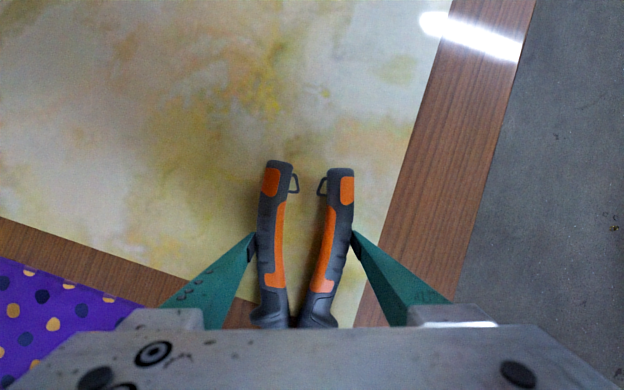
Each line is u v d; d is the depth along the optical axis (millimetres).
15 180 200
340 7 211
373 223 198
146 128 203
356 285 195
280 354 61
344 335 67
